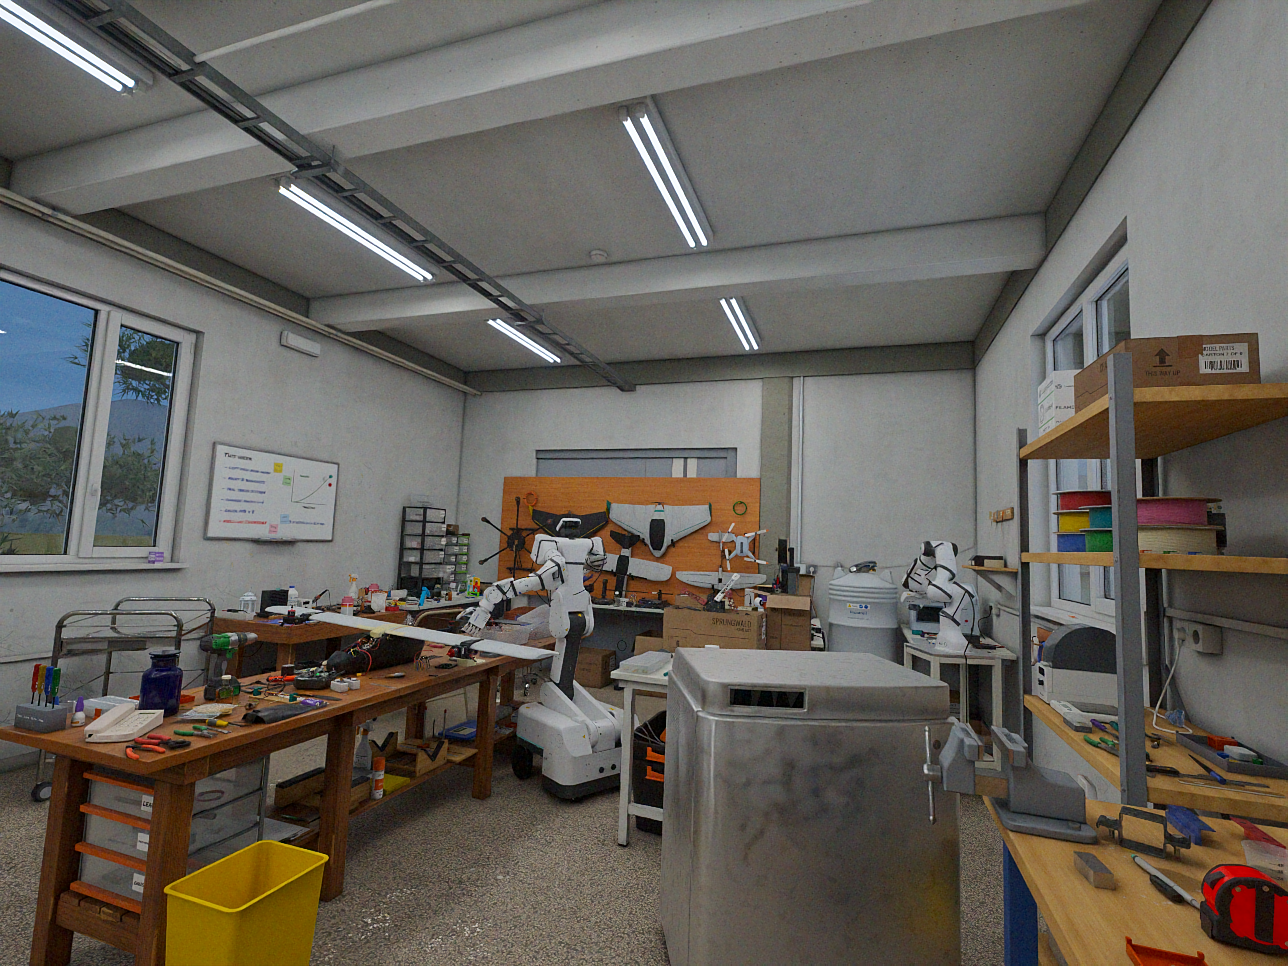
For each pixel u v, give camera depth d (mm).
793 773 1647
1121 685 1326
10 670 3301
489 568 6759
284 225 3857
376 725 4342
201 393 4250
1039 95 2515
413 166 3181
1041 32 2215
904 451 5499
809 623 3460
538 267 4300
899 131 2764
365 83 2501
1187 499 1432
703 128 2799
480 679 3190
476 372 7045
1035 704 1980
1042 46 2275
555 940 2091
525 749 3470
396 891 2338
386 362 5915
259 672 4680
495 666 3238
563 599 3583
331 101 2554
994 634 4547
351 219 3638
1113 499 1376
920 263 3537
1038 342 3654
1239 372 1439
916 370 5512
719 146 2920
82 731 1823
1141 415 1483
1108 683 1931
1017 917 1117
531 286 4379
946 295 4476
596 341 5832
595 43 2159
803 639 3460
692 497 6051
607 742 3314
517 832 2848
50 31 2284
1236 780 1337
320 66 2523
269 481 4731
